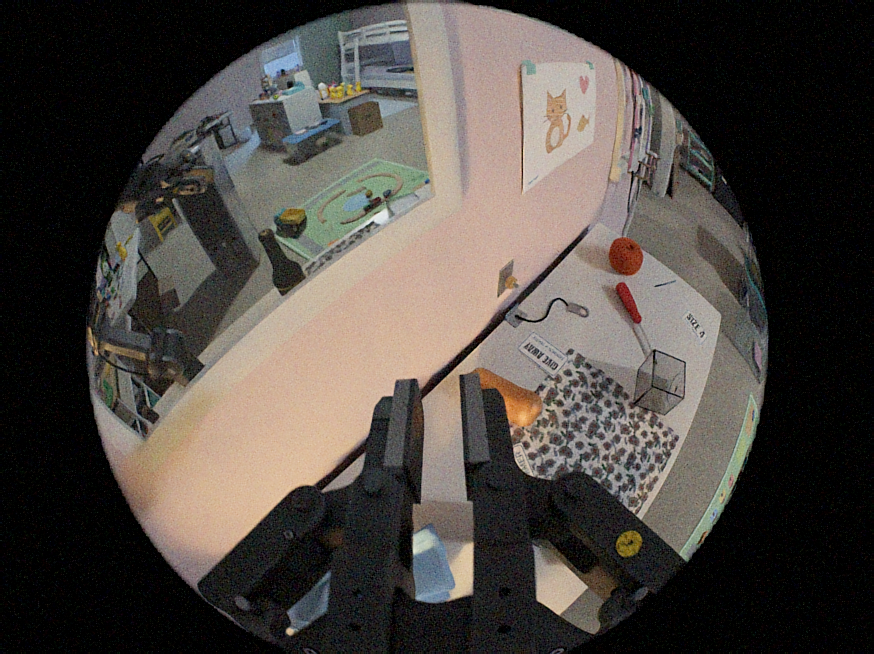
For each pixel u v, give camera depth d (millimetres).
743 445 976
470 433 89
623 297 617
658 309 614
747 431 1009
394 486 77
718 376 1276
